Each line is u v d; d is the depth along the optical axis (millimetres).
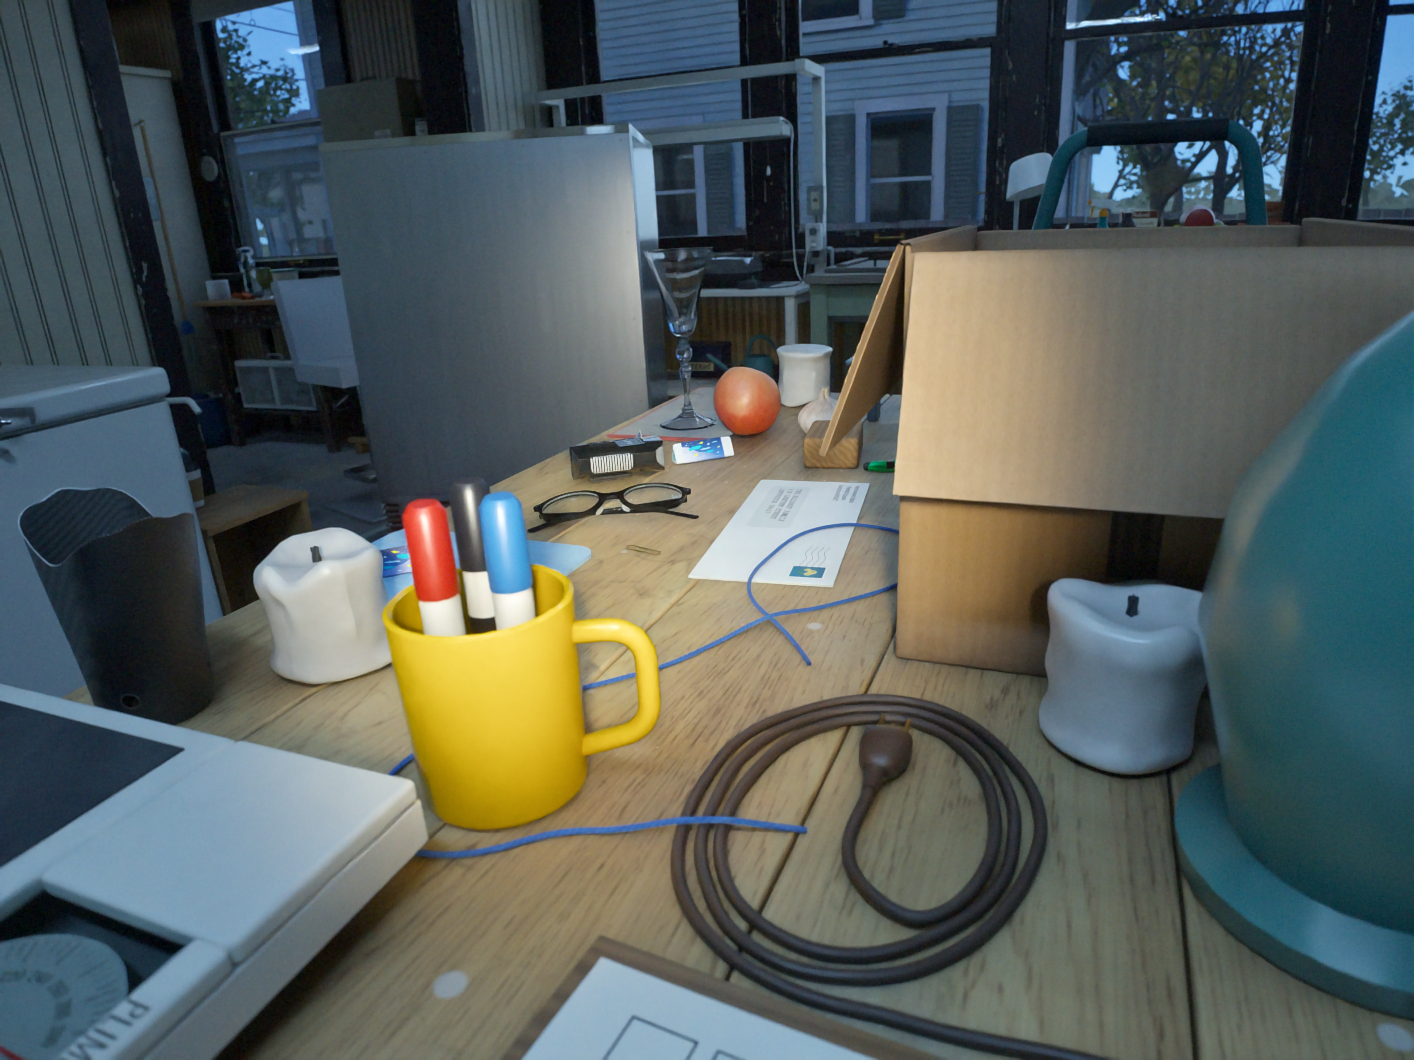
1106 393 391
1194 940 304
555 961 311
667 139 3448
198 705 483
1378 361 257
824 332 3241
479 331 2325
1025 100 3242
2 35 1938
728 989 291
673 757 427
